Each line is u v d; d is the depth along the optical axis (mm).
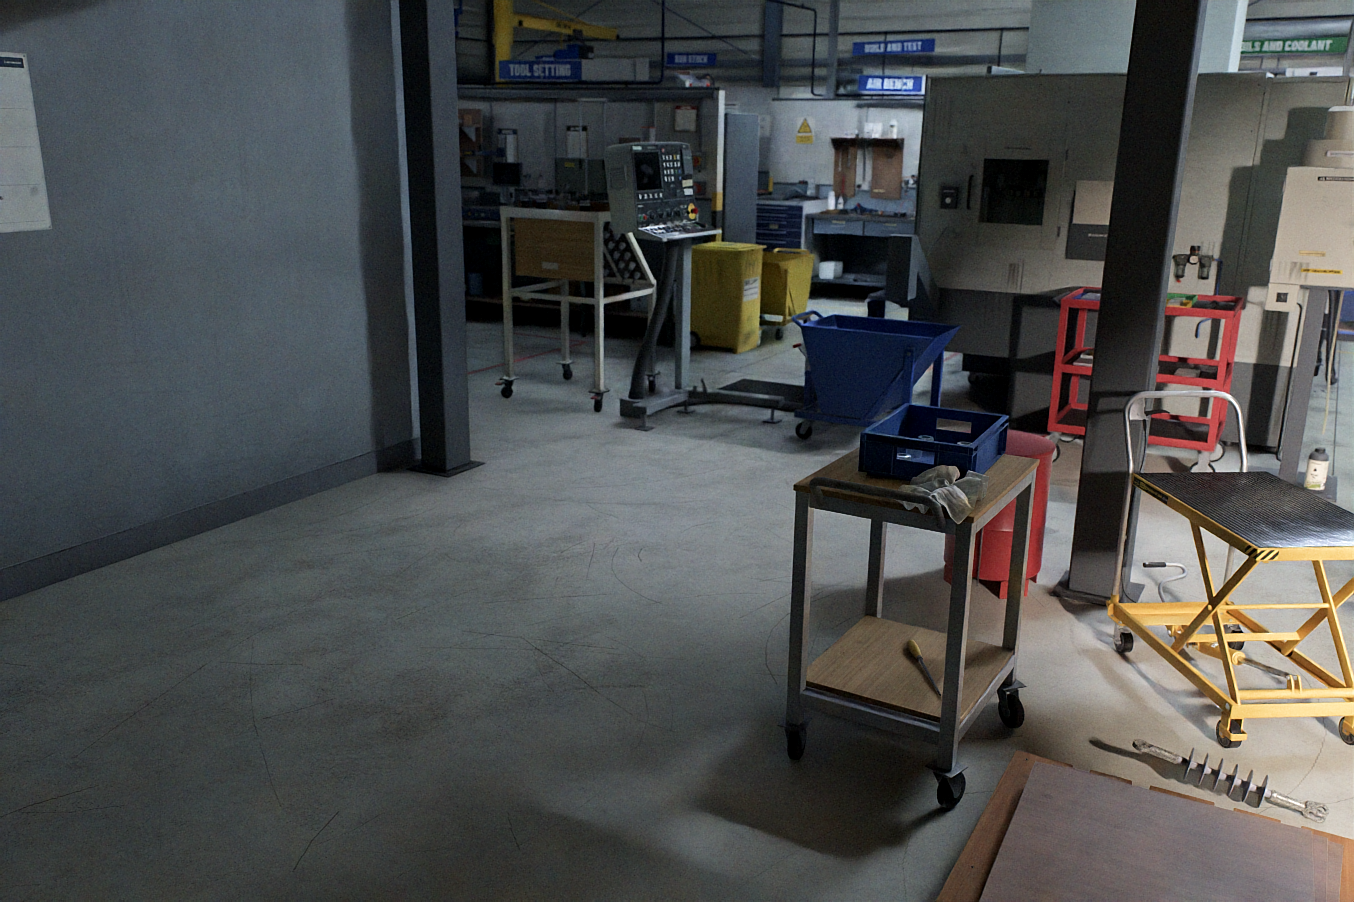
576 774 3179
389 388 5888
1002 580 4402
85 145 4307
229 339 4983
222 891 2688
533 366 8555
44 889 2695
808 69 15511
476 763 3227
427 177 5519
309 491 5491
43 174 4182
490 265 10948
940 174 6868
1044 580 4618
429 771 3185
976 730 3452
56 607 4220
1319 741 3440
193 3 4616
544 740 3351
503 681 3701
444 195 5577
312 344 5396
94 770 3178
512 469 5982
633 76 9838
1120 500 4309
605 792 3096
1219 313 5664
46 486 4360
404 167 5762
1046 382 6844
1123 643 3953
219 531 5014
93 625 4075
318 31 5176
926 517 2863
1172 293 6250
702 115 9536
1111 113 6356
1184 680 3798
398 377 5935
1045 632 4138
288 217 5170
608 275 7689
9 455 4221
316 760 3233
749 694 3642
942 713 2960
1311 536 3255
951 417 3353
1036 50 7214
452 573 4583
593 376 8248
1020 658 3929
